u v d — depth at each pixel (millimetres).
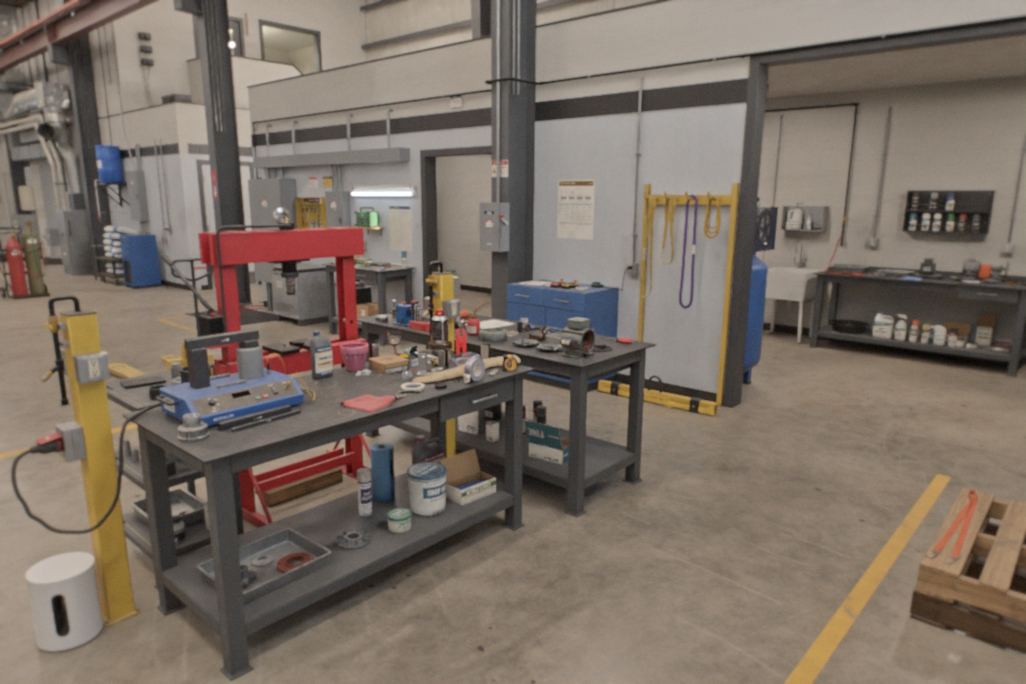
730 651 2682
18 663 2602
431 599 3022
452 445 4217
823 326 8312
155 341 8306
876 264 8097
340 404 2876
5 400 5916
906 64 6346
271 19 15383
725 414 5592
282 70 14428
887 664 2610
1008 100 7026
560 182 6601
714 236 5465
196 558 2973
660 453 4742
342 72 8606
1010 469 4481
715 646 2712
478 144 7243
